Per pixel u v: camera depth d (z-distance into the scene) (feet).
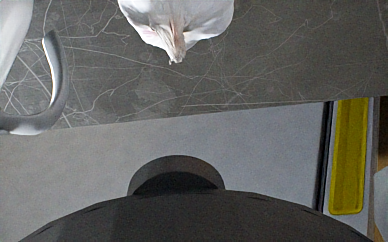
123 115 1.510
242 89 1.423
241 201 0.239
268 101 1.430
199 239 0.201
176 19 1.171
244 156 2.702
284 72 1.383
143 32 1.224
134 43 1.398
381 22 1.285
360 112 2.774
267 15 1.315
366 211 2.393
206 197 0.241
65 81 1.208
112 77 1.456
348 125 2.741
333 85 1.383
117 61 1.430
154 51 1.402
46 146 3.014
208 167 0.272
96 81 1.468
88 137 2.988
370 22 1.289
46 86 1.497
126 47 1.407
